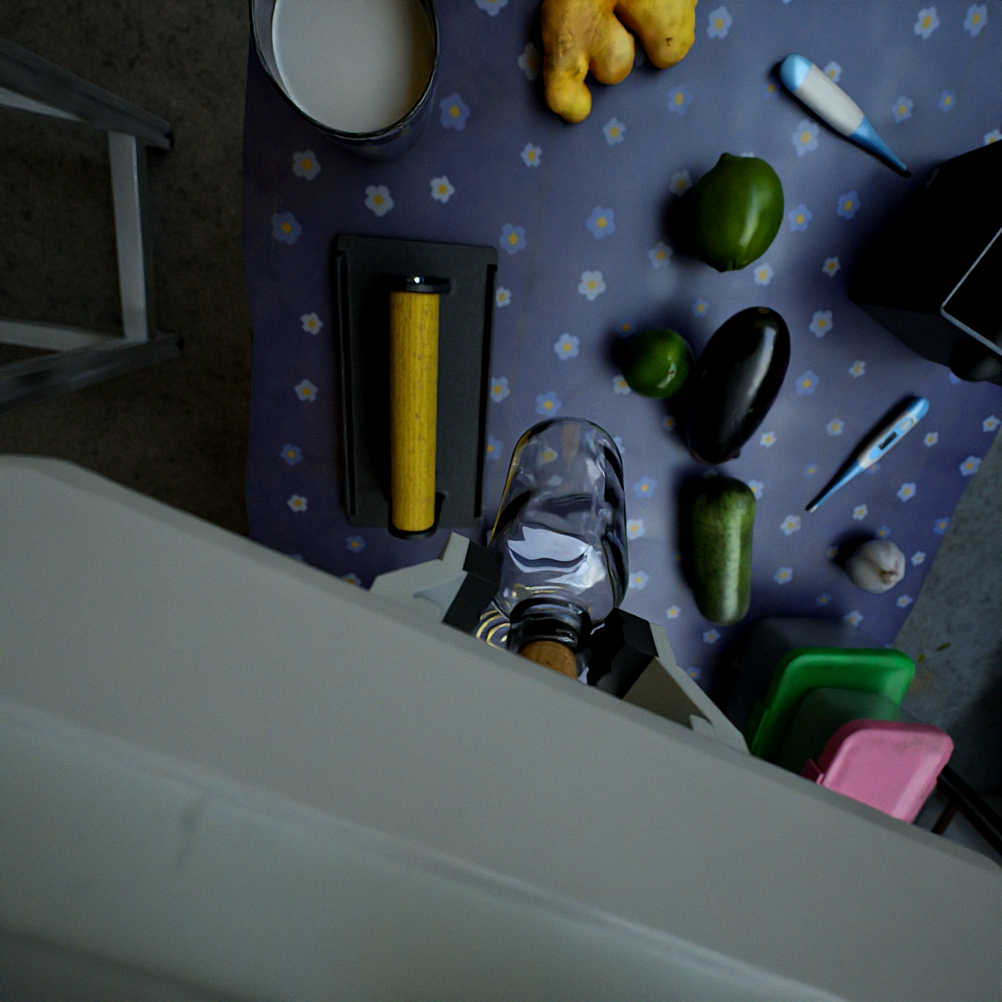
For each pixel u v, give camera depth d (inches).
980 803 65.83
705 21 14.27
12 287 39.88
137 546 2.90
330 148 14.25
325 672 2.79
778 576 21.39
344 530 18.30
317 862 2.15
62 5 34.56
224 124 37.91
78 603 2.48
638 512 19.50
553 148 14.91
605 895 2.49
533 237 15.68
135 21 35.30
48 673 2.18
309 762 2.37
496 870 2.35
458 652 3.36
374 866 2.23
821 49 14.86
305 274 15.27
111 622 2.48
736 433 15.75
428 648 3.27
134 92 36.63
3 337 36.25
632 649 5.13
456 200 15.07
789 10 14.42
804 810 3.64
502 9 13.63
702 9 14.17
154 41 35.79
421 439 14.33
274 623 2.90
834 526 20.84
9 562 2.48
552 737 3.14
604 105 14.69
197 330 42.53
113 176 33.77
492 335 15.89
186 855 1.97
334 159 14.35
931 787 18.89
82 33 35.18
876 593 22.37
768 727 20.24
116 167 33.62
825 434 19.30
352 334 15.68
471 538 19.02
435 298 13.31
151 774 2.14
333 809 2.25
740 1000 2.48
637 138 15.08
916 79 15.44
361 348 15.86
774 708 19.91
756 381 14.37
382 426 16.79
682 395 18.06
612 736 3.38
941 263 14.47
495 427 17.64
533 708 3.26
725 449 16.53
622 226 15.88
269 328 15.67
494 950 2.18
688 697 4.77
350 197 14.72
